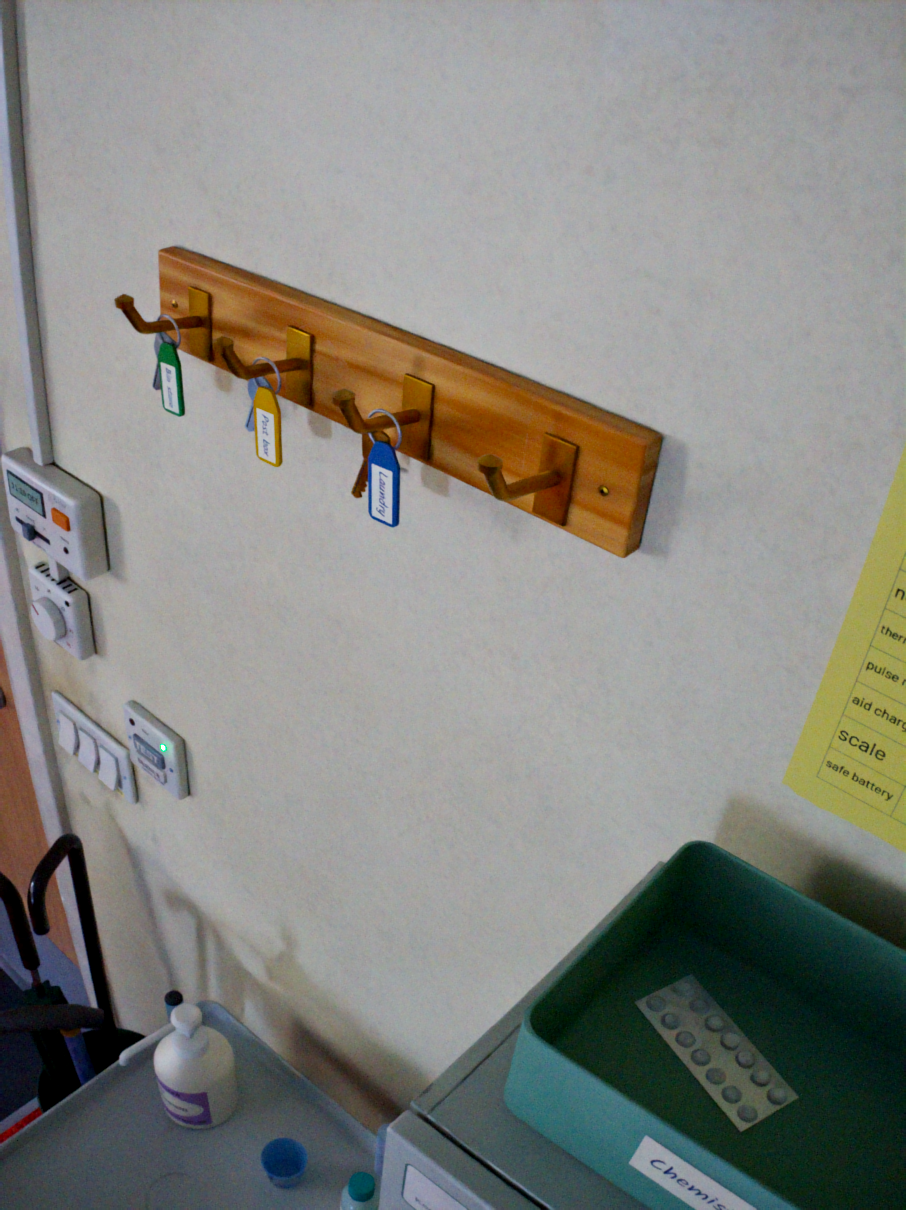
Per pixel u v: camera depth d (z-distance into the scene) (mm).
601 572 633
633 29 475
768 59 441
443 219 599
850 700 553
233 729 1003
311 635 854
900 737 541
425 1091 553
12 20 777
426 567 732
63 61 762
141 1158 1054
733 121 465
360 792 905
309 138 637
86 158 792
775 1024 594
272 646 898
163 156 732
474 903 865
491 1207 501
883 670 533
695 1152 452
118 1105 1103
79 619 1091
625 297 545
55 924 1711
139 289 815
